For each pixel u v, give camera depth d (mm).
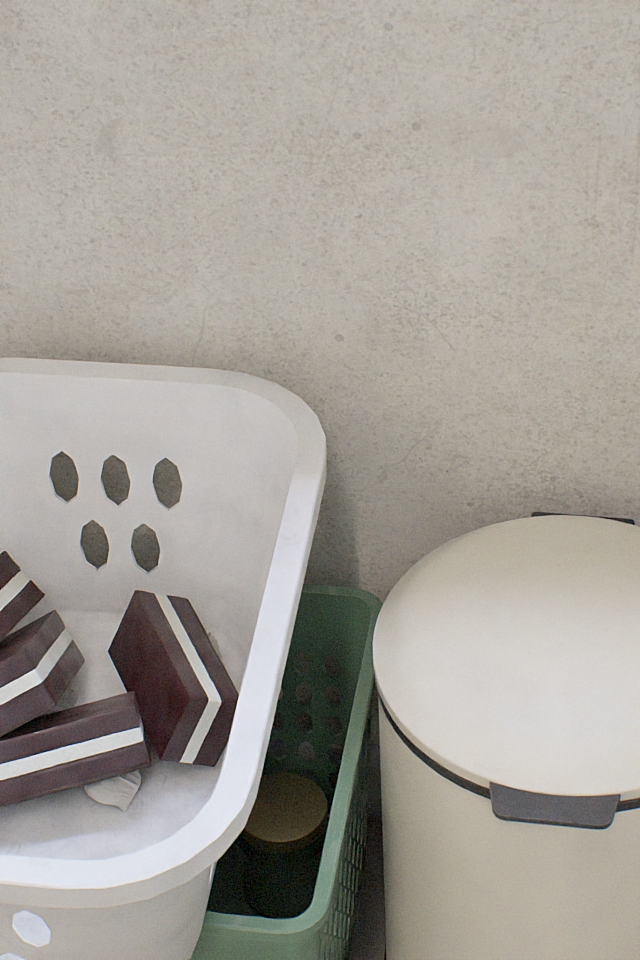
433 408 1453
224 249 1396
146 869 1097
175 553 1477
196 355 1457
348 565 1560
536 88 1282
